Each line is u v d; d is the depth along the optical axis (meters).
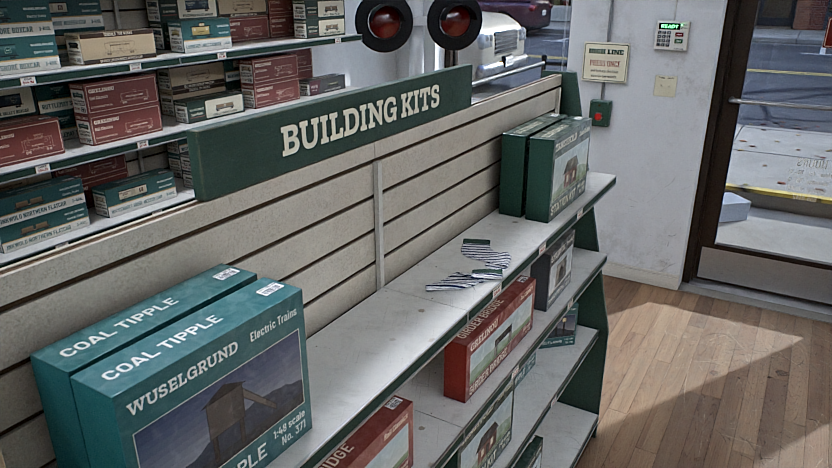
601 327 2.491
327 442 0.980
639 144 3.773
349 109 1.246
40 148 2.166
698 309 3.699
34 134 2.140
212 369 0.794
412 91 1.431
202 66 2.890
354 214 1.326
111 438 0.706
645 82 3.647
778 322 3.560
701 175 3.775
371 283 1.434
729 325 3.530
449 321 1.311
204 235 0.990
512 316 1.714
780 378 3.065
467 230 1.779
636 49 3.616
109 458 0.725
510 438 1.898
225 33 2.743
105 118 2.347
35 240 2.210
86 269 0.831
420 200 1.554
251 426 0.877
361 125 1.290
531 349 1.790
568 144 1.850
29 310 0.776
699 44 3.446
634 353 3.268
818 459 2.552
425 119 1.504
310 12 3.172
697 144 3.610
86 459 0.767
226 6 2.941
